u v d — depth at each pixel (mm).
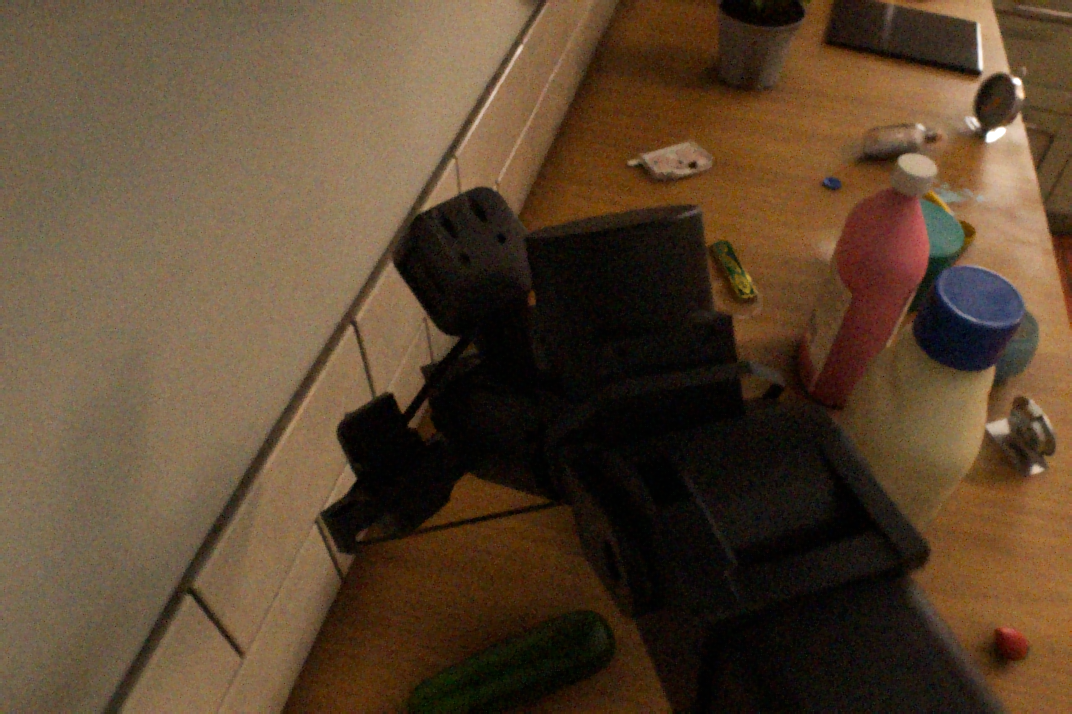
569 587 626
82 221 301
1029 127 2003
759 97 1105
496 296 304
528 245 268
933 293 492
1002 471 702
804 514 200
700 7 1283
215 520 440
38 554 311
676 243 252
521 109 843
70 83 280
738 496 200
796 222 927
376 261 580
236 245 406
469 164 712
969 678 165
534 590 624
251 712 510
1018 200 962
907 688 164
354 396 569
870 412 538
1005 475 699
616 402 247
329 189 489
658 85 1123
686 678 197
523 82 829
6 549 294
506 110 790
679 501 208
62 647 334
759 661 171
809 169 996
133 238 331
